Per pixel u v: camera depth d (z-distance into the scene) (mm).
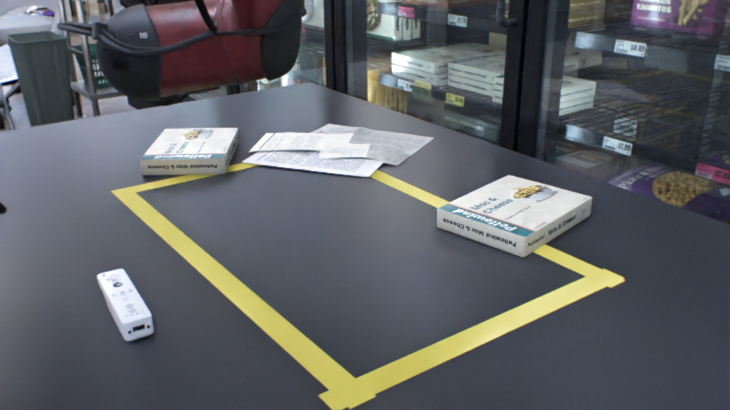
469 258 1046
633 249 1069
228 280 989
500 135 1686
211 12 652
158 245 1097
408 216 1193
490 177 1364
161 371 794
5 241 1115
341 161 1446
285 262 1039
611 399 741
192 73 666
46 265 1037
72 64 4459
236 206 1240
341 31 2131
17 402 745
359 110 1836
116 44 631
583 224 1156
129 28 653
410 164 1439
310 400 744
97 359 816
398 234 1126
